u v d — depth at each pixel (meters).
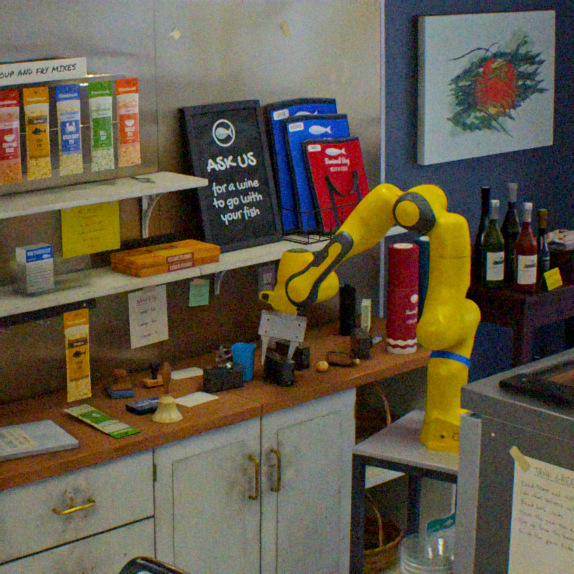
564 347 5.542
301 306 3.906
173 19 4.136
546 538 2.216
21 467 3.493
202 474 3.850
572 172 5.401
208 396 3.982
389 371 4.203
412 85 4.782
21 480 3.467
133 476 3.710
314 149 4.419
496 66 4.978
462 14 4.853
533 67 5.106
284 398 3.958
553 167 5.323
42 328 4.027
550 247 4.996
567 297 4.818
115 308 4.169
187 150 4.240
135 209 4.158
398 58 4.722
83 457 3.570
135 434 3.702
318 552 4.178
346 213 4.455
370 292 4.804
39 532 3.557
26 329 3.995
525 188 5.236
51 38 3.899
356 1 4.565
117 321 4.181
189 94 4.213
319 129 4.471
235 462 3.916
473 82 4.914
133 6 4.045
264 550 4.044
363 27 4.600
